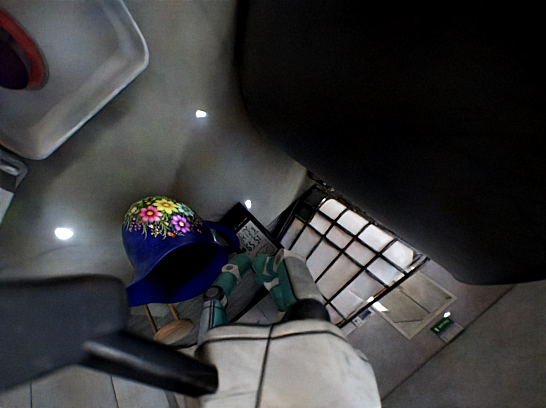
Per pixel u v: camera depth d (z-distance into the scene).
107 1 0.112
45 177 0.152
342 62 0.097
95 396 1.246
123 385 1.444
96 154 0.161
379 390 2.613
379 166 0.110
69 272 0.218
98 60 0.126
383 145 0.100
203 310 0.122
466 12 0.060
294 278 0.086
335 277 1.460
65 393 1.133
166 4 0.129
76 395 1.168
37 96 0.122
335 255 1.429
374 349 2.789
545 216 0.065
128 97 0.149
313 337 0.058
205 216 0.285
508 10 0.054
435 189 0.091
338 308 1.492
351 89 0.099
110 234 0.216
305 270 0.096
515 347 1.741
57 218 0.175
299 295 0.076
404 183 0.103
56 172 0.154
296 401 0.050
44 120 0.130
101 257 0.229
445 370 2.159
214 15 0.146
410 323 4.217
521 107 0.058
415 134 0.085
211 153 0.222
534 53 0.053
